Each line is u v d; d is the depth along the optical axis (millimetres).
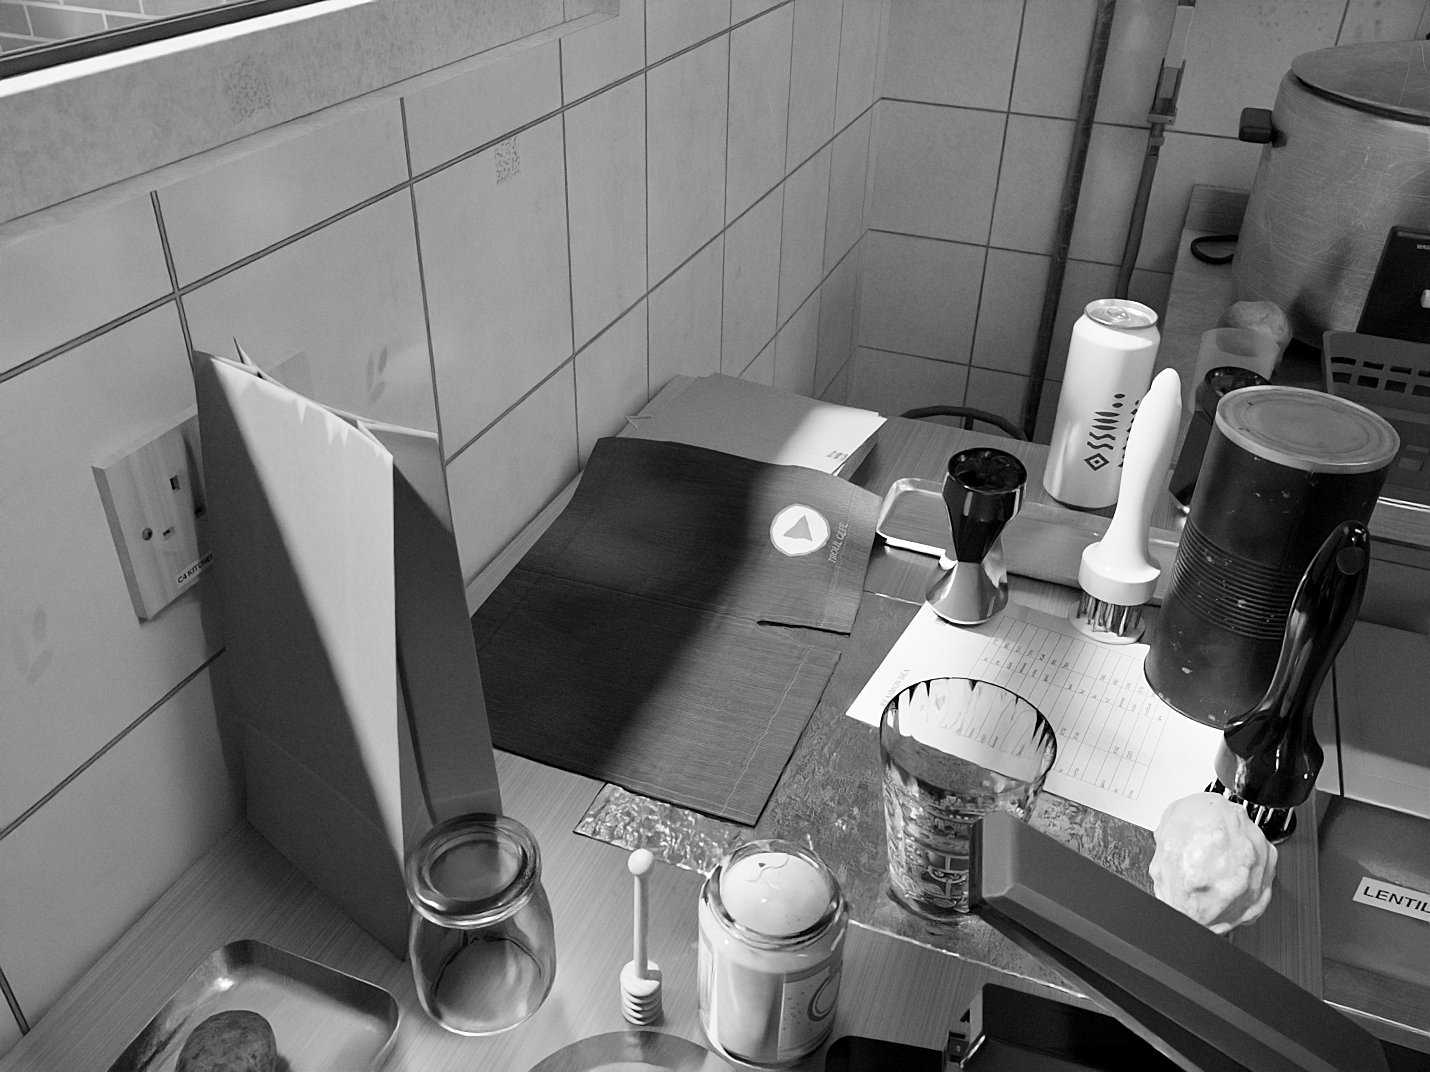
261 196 617
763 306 1464
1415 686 1500
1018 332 1888
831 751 753
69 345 526
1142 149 1687
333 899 646
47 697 558
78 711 577
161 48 574
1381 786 1352
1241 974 467
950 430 1118
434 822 620
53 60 538
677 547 938
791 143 1426
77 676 572
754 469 983
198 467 606
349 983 587
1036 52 1674
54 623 552
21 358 505
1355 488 677
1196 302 1452
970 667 825
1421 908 1381
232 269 609
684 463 990
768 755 745
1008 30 1674
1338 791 1344
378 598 523
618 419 1119
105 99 542
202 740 667
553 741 752
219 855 672
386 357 751
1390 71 1203
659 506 972
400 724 560
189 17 605
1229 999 452
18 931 572
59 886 591
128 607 593
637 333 1116
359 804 600
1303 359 1319
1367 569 610
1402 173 1161
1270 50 1569
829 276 1730
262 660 618
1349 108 1187
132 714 612
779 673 812
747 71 1236
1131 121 1674
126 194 546
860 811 711
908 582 910
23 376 508
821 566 908
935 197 1829
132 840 632
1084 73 1665
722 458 994
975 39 1695
